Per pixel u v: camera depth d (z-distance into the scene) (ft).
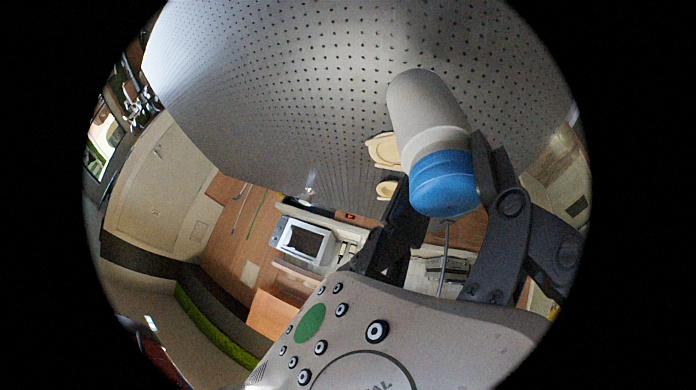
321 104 1.065
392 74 0.693
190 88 1.056
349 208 2.796
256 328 2.983
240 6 0.314
